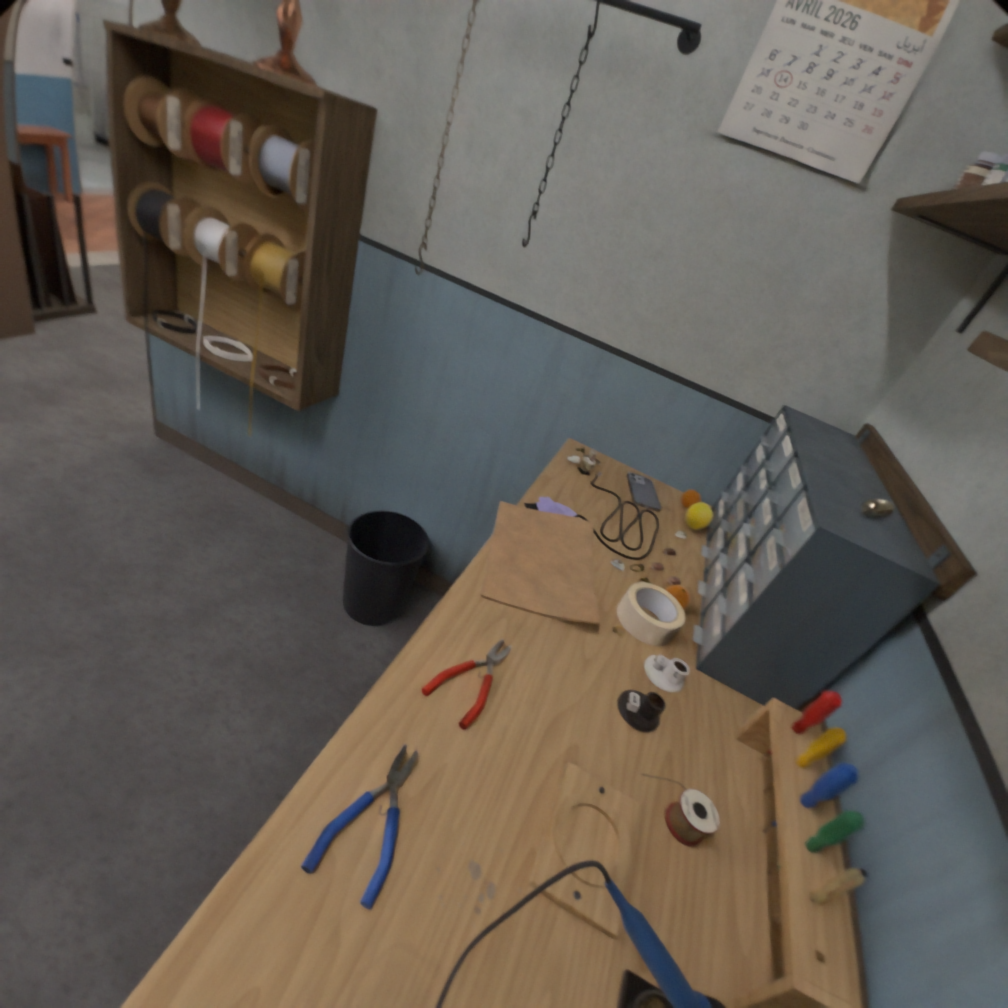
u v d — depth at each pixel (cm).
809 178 104.0
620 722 74.4
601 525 114.5
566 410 146.3
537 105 116.1
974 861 47.2
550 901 53.8
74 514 178.0
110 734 128.8
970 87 88.6
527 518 107.2
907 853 54.8
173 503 196.1
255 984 42.1
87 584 158.9
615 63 107.4
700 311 122.3
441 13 114.9
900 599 69.7
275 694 149.9
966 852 48.5
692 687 84.4
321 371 159.7
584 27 106.6
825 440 104.6
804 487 82.0
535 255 130.8
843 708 77.1
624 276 125.1
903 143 96.2
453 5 113.3
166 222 148.8
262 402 190.5
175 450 220.2
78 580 159.0
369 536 181.1
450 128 125.0
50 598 151.6
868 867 58.8
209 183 155.5
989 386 81.1
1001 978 38.3
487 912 51.4
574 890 54.3
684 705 80.8
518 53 113.0
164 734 132.7
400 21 118.6
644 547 113.4
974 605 63.0
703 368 127.7
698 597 104.8
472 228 133.7
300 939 45.4
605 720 73.9
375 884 49.3
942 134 93.4
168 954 41.8
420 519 186.8
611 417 142.2
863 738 70.1
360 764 58.8
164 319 174.8
